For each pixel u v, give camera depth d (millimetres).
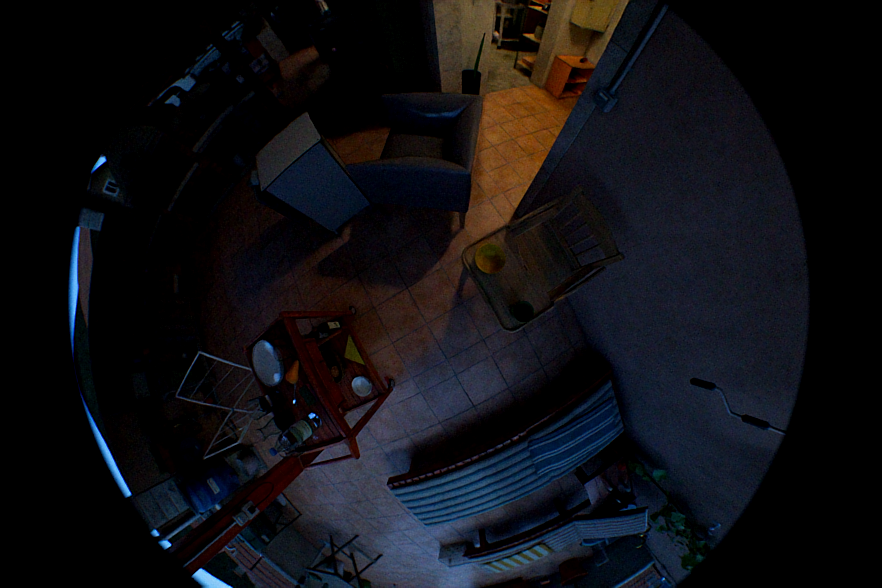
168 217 1196
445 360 1524
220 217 1852
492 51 1688
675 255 454
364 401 1352
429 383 1523
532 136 1568
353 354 1351
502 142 1585
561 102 1567
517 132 1581
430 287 1561
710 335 360
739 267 196
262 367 807
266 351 808
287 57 2192
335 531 1491
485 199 1566
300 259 1666
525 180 1550
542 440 1067
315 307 1627
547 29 806
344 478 1527
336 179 1097
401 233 1600
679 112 174
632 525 623
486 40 883
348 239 1634
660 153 323
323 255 1646
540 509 1355
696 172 236
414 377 1534
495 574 1279
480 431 1471
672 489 519
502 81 1634
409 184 1012
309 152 797
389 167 882
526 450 1078
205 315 1786
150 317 960
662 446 702
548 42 949
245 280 1724
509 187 1557
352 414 1554
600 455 1345
